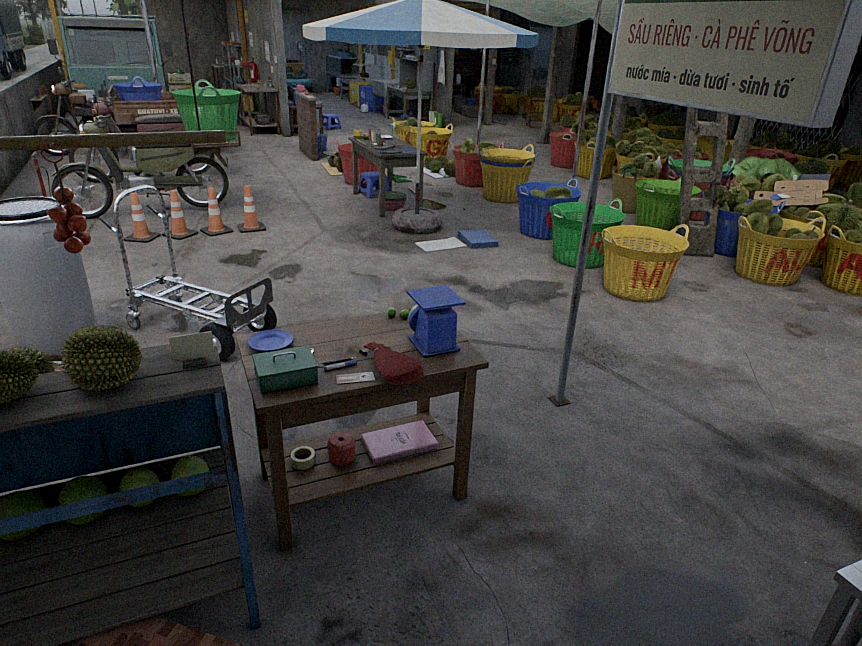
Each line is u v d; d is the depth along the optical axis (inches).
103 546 89.06
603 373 154.59
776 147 371.59
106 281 196.55
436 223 252.74
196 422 107.26
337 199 296.20
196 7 642.39
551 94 443.25
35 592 81.63
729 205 245.49
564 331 175.31
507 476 117.92
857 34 71.40
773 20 77.67
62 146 55.12
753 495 115.43
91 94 410.19
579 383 149.83
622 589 94.97
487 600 92.31
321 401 87.70
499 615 90.03
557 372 154.26
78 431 99.24
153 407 102.71
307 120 371.19
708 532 106.46
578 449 126.26
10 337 160.96
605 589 94.86
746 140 301.01
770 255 207.89
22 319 145.24
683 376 154.60
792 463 124.51
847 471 122.80
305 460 105.54
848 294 208.18
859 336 178.96
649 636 87.74
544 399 142.83
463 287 202.17
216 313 155.94
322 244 236.09
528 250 237.99
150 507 96.44
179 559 87.39
